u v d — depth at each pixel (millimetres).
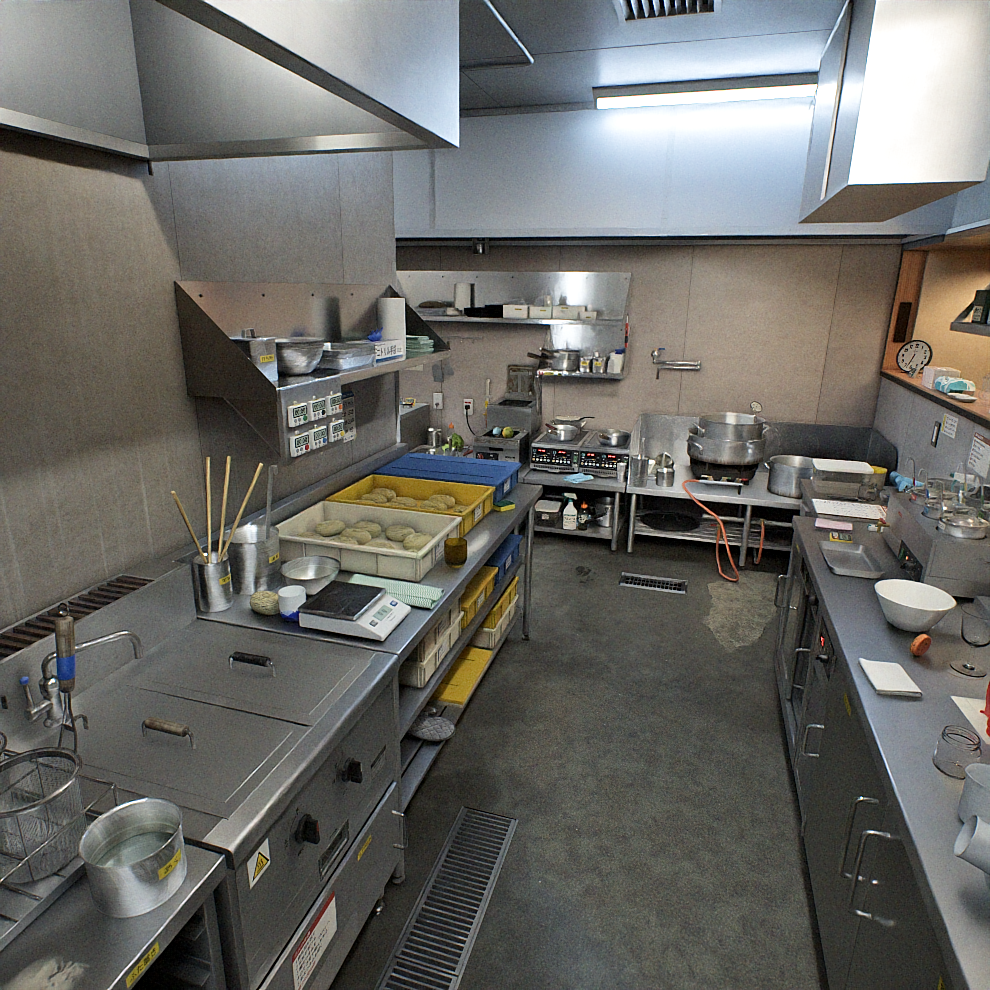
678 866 2068
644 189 3756
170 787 1240
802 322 4437
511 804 2306
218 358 1878
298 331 2438
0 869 1012
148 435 1820
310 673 1610
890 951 1225
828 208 2546
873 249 4207
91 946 945
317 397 2048
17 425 1466
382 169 2922
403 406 5157
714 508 4945
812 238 4286
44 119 1404
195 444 1995
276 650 1713
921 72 1861
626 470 4443
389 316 2744
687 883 2009
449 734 2379
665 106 3614
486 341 5106
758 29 2641
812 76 3157
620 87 3402
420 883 1996
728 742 2640
